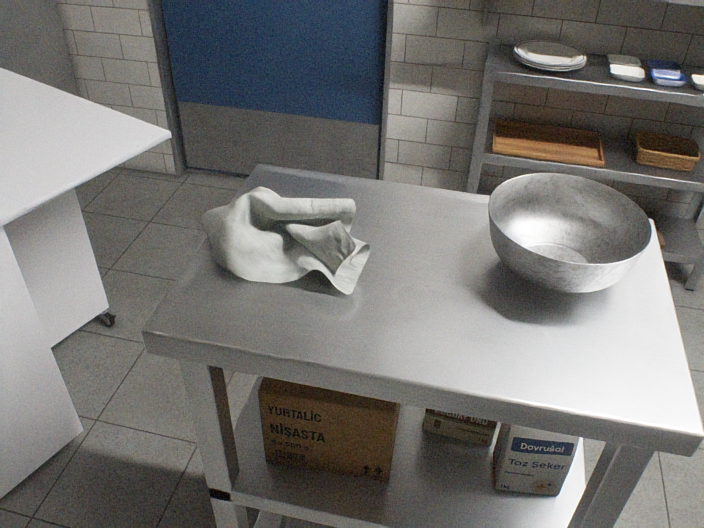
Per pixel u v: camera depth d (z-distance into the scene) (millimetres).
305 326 737
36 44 2283
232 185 2671
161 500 1531
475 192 2160
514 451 899
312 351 706
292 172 1010
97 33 2395
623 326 749
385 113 2328
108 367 1862
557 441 883
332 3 2169
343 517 925
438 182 2458
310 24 2232
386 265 830
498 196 834
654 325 751
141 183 2669
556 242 867
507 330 739
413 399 690
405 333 732
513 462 913
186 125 2606
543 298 785
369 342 719
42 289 1745
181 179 2701
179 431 1692
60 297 1810
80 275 1844
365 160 2517
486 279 812
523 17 2017
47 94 1631
